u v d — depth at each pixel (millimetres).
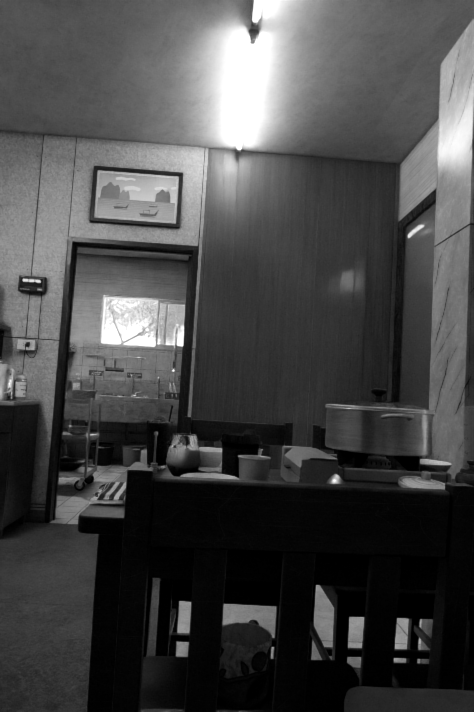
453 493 620
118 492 1047
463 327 1772
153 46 2784
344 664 1040
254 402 3788
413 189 3674
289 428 1960
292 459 1254
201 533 602
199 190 3871
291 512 608
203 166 3893
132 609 594
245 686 871
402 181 3907
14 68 3054
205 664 612
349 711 517
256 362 3808
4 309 3743
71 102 3384
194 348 3795
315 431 1917
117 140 3865
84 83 3163
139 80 3098
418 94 3071
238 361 3802
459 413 1762
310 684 959
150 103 3340
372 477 1140
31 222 3794
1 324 3566
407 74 2891
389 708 503
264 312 3835
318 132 3575
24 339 3736
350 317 3865
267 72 2949
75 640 1993
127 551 593
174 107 3370
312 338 3841
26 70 3067
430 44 2641
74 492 4762
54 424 3704
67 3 2509
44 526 3561
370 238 3912
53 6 2534
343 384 3829
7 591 2420
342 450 1209
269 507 606
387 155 3846
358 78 2953
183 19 2569
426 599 1460
